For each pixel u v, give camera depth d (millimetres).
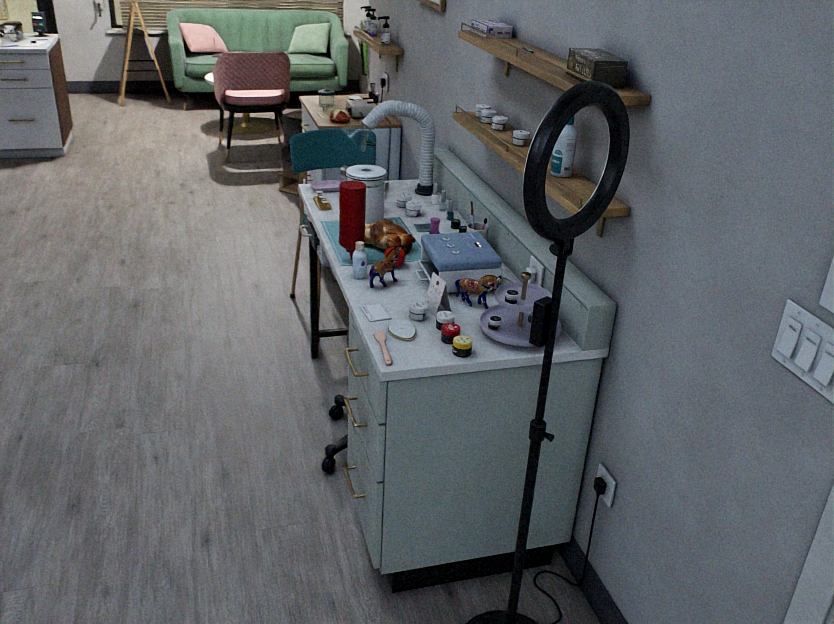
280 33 7558
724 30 1491
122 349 3351
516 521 2215
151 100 7351
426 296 2159
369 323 2063
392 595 2232
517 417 2043
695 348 1661
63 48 7251
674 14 1637
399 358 1912
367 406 2056
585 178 2045
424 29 3325
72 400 3001
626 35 1820
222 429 2885
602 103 1426
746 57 1438
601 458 2107
